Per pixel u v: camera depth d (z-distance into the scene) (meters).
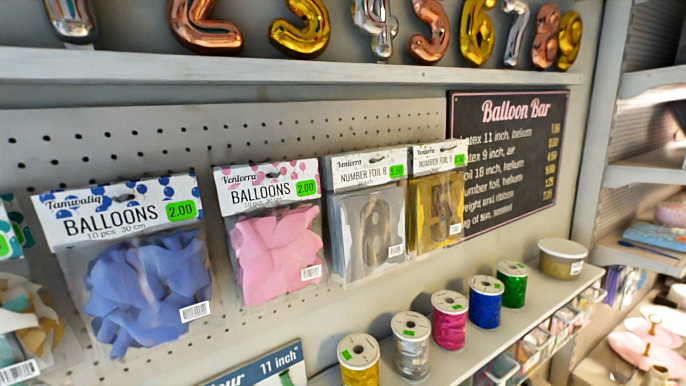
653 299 1.485
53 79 0.266
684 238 0.902
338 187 0.386
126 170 0.320
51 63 0.259
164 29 0.327
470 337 0.603
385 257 0.454
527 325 0.625
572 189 0.962
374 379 0.457
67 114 0.287
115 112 0.305
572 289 0.737
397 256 0.468
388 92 0.502
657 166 0.827
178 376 0.411
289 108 0.400
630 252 0.898
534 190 0.805
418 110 0.523
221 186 0.320
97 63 0.275
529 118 0.722
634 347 1.186
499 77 0.590
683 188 1.490
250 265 0.348
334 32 0.431
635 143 0.994
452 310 0.546
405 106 0.505
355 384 0.447
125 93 0.320
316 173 0.374
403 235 0.465
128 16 0.309
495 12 0.603
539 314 0.656
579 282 0.764
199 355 0.403
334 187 0.382
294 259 0.375
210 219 0.375
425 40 0.477
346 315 0.553
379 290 0.586
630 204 1.095
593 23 0.821
